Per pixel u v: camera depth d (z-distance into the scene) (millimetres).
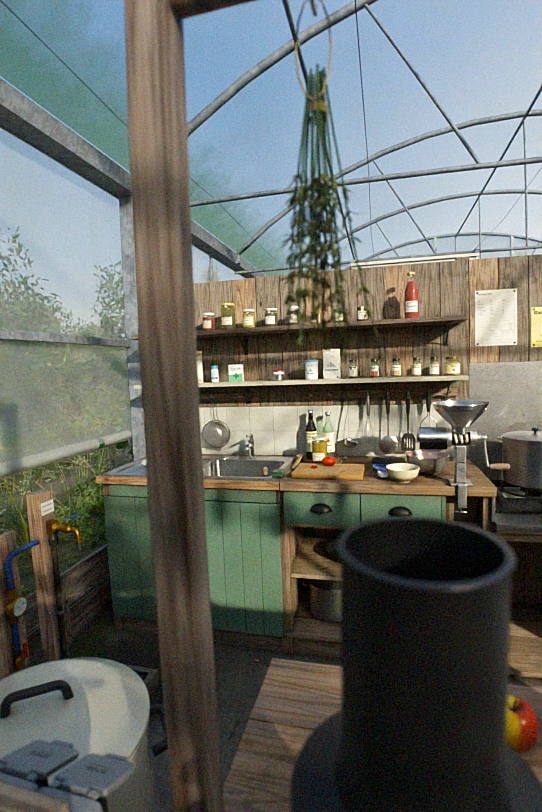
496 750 198
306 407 2557
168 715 406
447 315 2329
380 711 200
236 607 2143
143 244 369
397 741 196
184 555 385
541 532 1749
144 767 700
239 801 527
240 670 2017
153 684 1887
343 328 2390
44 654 1837
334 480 2002
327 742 270
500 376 2287
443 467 1998
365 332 2445
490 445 2329
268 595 2094
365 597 203
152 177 362
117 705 713
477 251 4107
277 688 728
